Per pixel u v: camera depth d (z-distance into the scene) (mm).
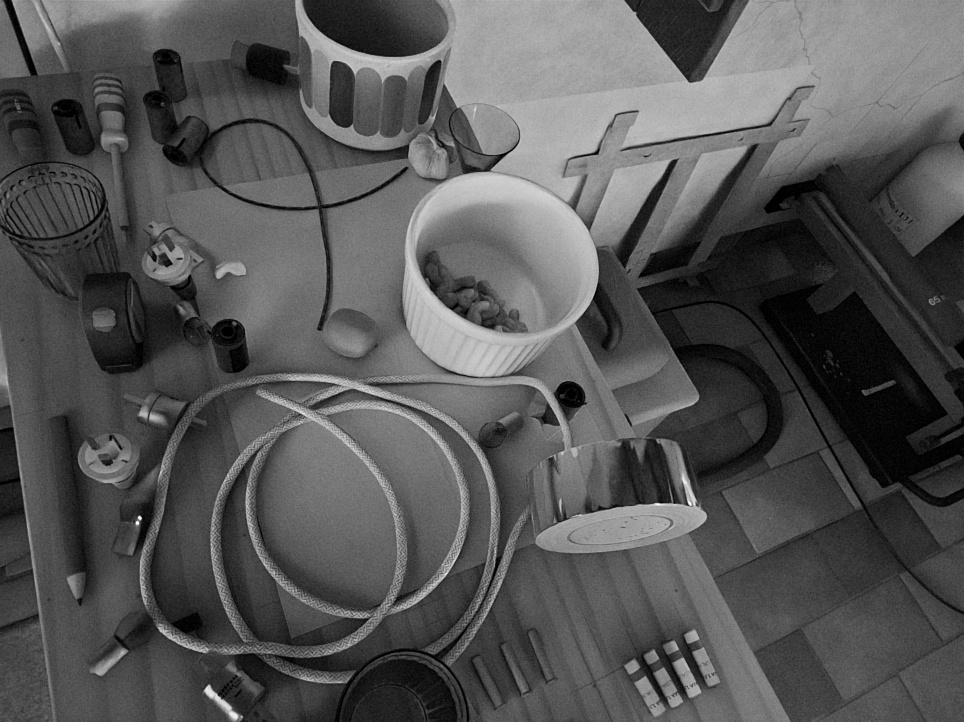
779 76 1335
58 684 464
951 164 1710
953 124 1850
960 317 1532
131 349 558
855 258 1702
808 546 1540
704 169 1530
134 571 507
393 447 597
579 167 1308
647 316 1139
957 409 1553
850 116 1587
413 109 718
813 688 1382
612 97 1190
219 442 568
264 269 660
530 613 552
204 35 804
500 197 643
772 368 1777
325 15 744
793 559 1517
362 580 536
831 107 1518
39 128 671
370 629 509
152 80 752
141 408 542
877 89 1531
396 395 613
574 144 1261
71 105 650
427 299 557
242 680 466
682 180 1485
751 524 1539
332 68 667
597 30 1044
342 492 568
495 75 1039
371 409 610
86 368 576
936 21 1392
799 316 1820
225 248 662
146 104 672
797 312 1826
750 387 1731
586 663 542
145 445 555
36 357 572
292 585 517
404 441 601
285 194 710
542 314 686
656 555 599
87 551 508
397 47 801
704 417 1656
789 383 1764
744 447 1637
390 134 735
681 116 1319
